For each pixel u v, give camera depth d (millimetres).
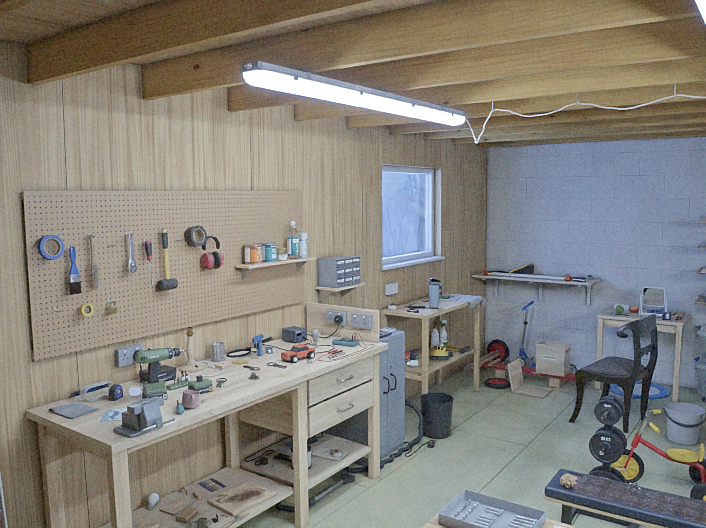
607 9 1815
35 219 2689
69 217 2821
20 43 2603
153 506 3212
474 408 5316
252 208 3795
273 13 1797
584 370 4846
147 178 3190
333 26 2401
